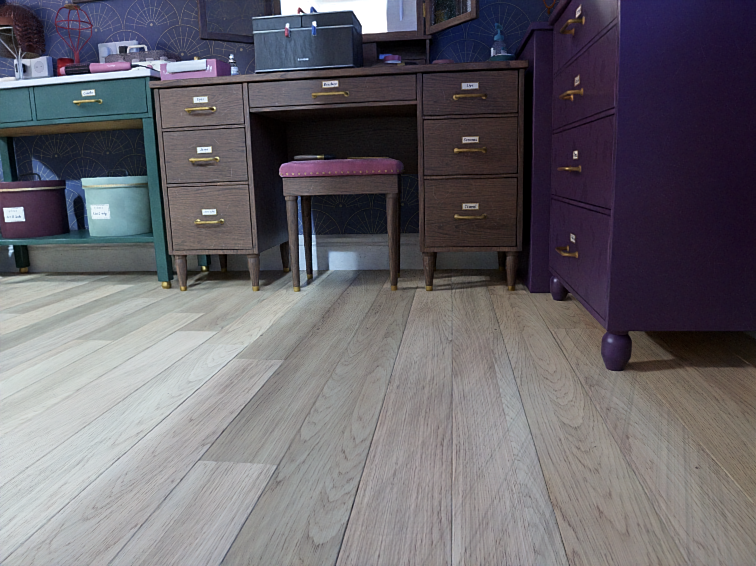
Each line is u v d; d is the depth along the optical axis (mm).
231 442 880
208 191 1947
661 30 982
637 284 1077
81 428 935
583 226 1299
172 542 635
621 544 608
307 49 1819
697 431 860
